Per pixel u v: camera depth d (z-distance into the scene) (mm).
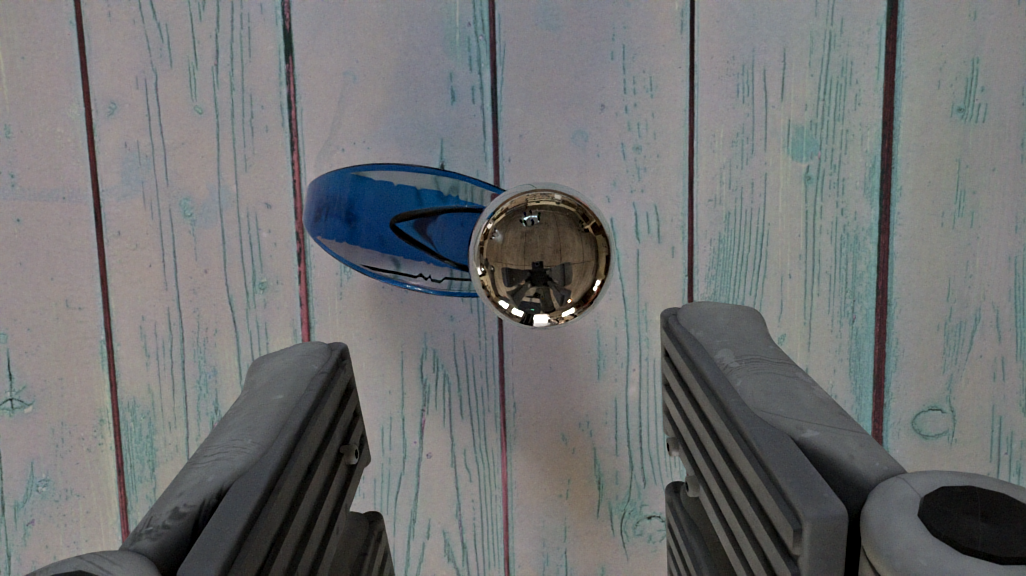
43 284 260
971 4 260
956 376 275
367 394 269
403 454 272
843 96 262
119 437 268
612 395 272
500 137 260
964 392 276
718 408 74
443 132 259
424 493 274
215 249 261
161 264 261
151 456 269
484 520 275
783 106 261
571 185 262
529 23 255
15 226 258
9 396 265
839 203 266
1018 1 260
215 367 266
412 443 271
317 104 256
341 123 257
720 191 264
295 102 256
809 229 267
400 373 268
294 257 262
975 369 275
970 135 265
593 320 268
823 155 264
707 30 258
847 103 262
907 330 272
